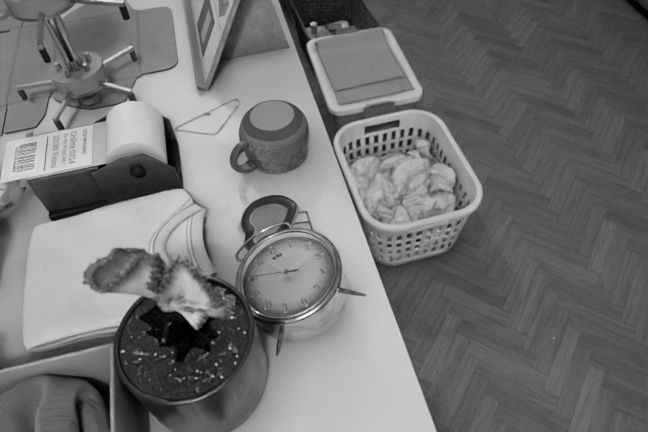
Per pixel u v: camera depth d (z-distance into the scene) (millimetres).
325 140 796
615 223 1596
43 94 888
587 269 1504
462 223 1430
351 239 685
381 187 1460
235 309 497
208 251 682
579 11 2279
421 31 2235
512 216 1630
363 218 1356
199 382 455
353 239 684
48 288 617
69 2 718
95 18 1023
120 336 485
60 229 661
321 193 734
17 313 639
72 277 627
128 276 374
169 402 444
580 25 2216
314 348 596
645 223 1592
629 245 1547
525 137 1831
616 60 2066
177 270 388
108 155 673
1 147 818
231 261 672
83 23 1014
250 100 859
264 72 902
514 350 1368
